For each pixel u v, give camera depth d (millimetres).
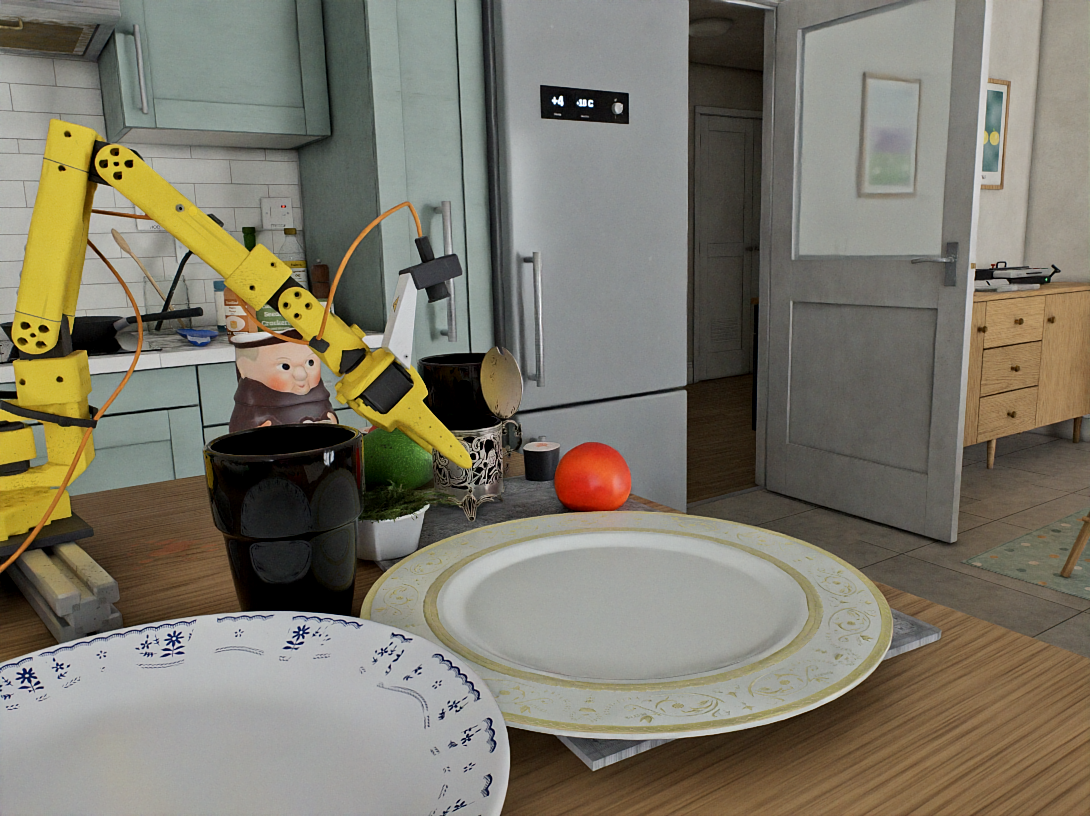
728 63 6333
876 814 300
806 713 365
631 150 2285
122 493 732
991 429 3894
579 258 2243
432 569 487
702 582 473
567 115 2156
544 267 2187
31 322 515
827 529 3279
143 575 543
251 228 2338
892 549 3052
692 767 330
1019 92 4446
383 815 288
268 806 297
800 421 3602
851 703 372
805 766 329
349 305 2254
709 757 336
